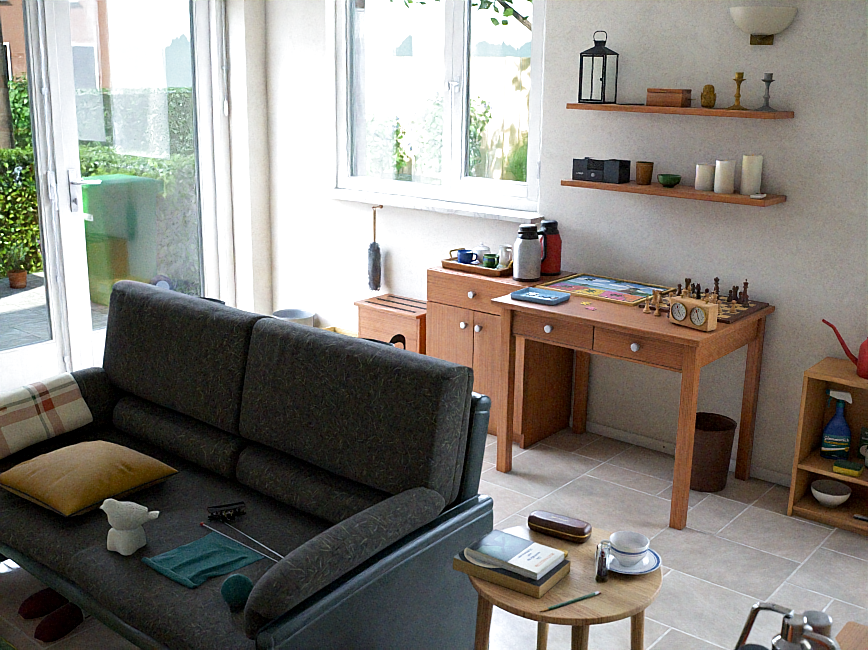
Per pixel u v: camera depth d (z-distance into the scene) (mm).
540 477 4023
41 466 2804
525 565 2154
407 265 5092
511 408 4009
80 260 5069
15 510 2760
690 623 2960
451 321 4429
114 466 2814
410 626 2373
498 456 4064
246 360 2896
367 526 2241
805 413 3589
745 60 3740
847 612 3018
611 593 2135
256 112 5512
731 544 3462
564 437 4464
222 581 2392
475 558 2221
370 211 5191
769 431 3965
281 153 5560
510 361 3943
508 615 2998
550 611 2062
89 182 4953
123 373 3247
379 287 5219
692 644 2849
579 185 4076
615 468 4121
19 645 2787
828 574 3251
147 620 2269
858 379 3453
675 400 4222
